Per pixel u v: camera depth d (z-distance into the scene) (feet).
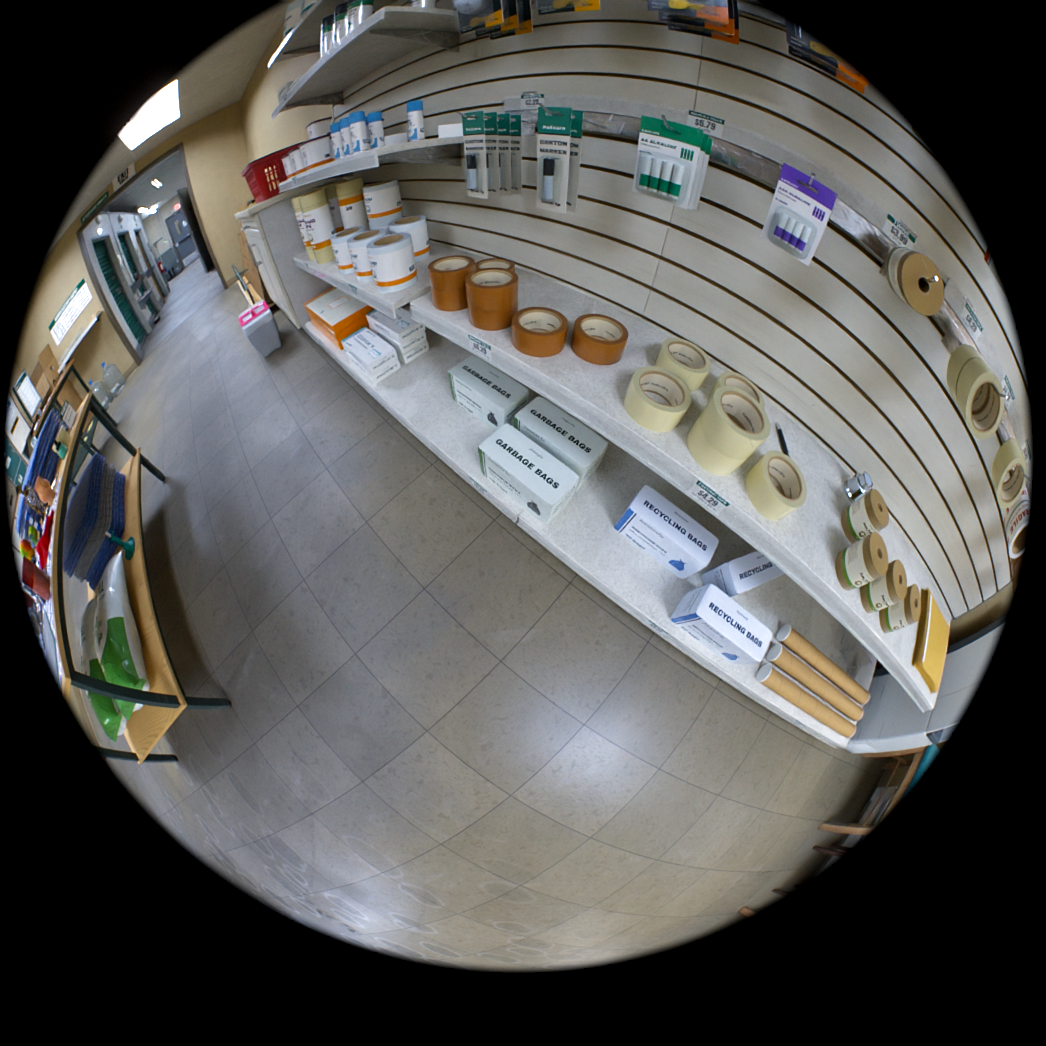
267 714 1.801
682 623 1.964
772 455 1.293
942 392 0.551
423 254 2.677
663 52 0.521
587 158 1.432
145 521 2.699
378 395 3.322
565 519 2.558
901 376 0.816
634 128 1.062
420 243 2.557
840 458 1.486
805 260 0.735
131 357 5.050
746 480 1.377
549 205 1.406
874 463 1.219
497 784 1.759
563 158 1.119
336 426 3.856
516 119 1.250
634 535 2.355
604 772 1.813
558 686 2.332
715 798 1.409
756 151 0.736
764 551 1.305
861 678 1.356
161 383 4.709
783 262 1.115
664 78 0.683
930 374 0.605
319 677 2.182
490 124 1.202
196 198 4.068
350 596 2.692
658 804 1.511
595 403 1.630
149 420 3.965
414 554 2.988
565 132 0.983
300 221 2.568
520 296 2.240
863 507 1.056
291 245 3.356
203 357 5.094
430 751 1.917
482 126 1.154
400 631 2.554
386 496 3.327
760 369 1.659
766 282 1.277
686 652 2.038
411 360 3.597
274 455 3.567
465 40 0.840
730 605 1.753
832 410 1.391
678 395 1.552
